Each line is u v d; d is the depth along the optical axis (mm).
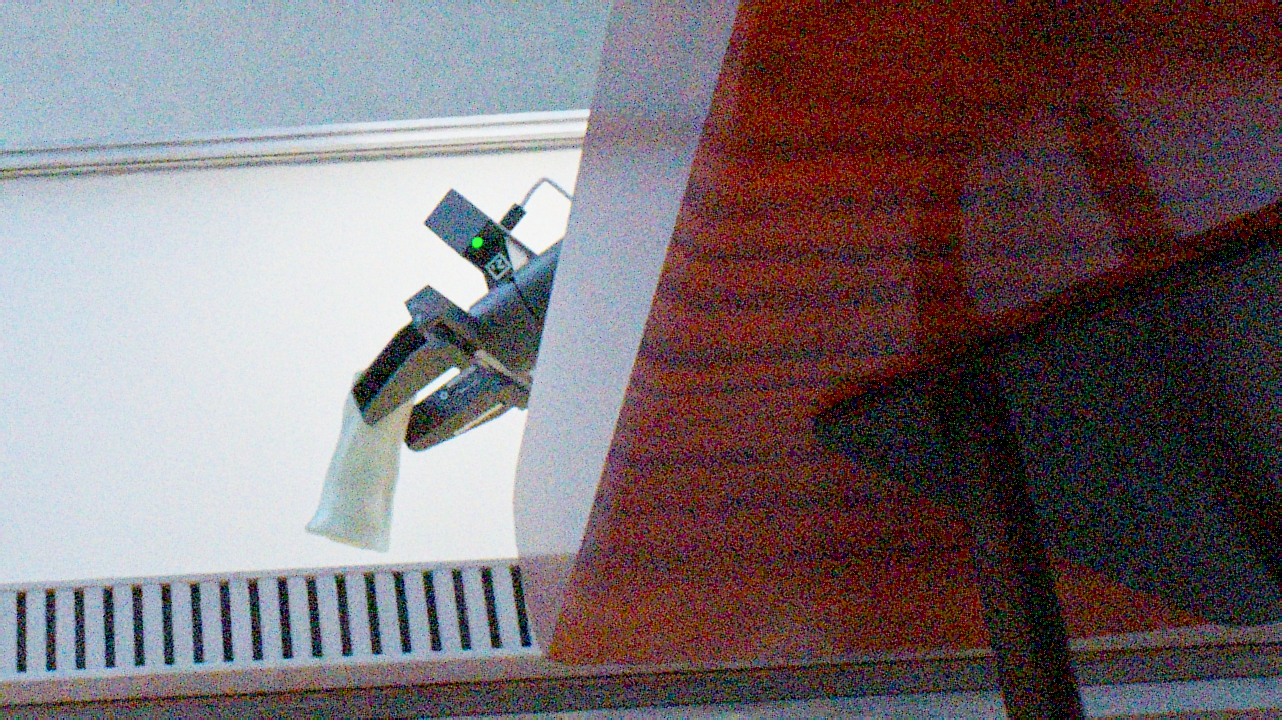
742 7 217
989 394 285
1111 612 370
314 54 3436
